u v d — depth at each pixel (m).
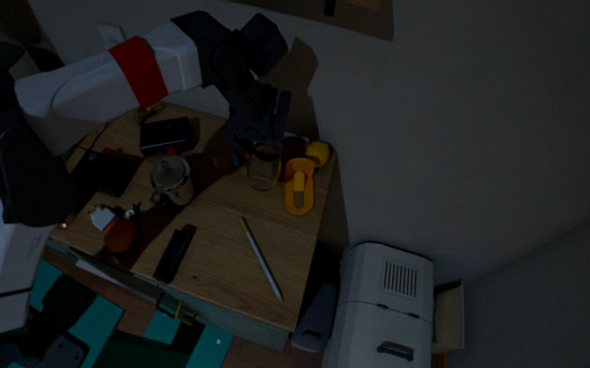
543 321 0.738
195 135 0.742
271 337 0.725
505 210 0.748
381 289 0.979
